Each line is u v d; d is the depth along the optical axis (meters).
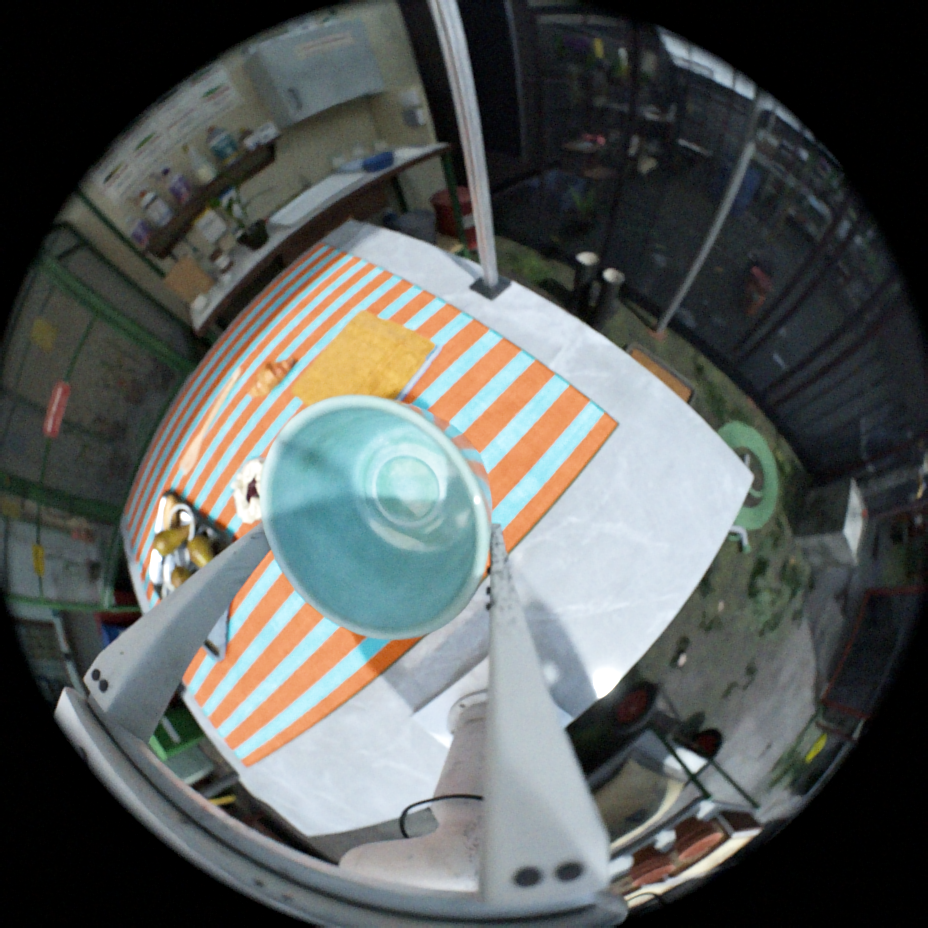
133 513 0.552
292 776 0.325
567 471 0.412
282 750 0.346
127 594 1.370
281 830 0.754
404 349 0.471
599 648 0.347
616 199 0.893
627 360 0.441
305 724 0.360
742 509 1.046
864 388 0.420
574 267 1.479
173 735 0.772
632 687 0.930
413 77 0.554
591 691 0.331
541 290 1.481
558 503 0.405
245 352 0.581
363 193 0.769
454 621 0.386
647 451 0.403
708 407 1.197
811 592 0.817
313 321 0.560
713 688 0.853
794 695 0.627
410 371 0.469
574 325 0.469
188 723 1.009
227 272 0.726
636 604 0.354
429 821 0.835
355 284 0.569
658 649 0.982
